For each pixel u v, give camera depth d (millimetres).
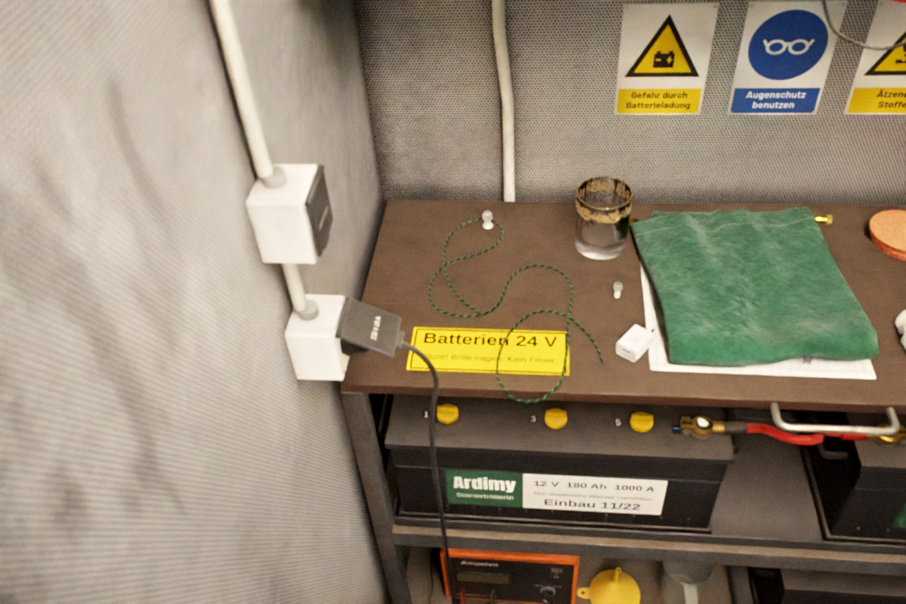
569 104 1250
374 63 1235
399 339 918
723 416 1218
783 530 1307
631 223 1290
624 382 1064
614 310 1161
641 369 1078
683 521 1293
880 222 1236
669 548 1301
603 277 1213
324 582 1083
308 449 993
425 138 1320
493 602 1581
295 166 802
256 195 772
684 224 1238
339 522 1157
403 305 1196
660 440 1194
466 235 1305
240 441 768
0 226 423
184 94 632
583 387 1062
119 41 535
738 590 1620
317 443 1033
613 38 1169
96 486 520
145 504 586
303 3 929
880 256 1208
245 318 773
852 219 1274
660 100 1229
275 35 837
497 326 1152
